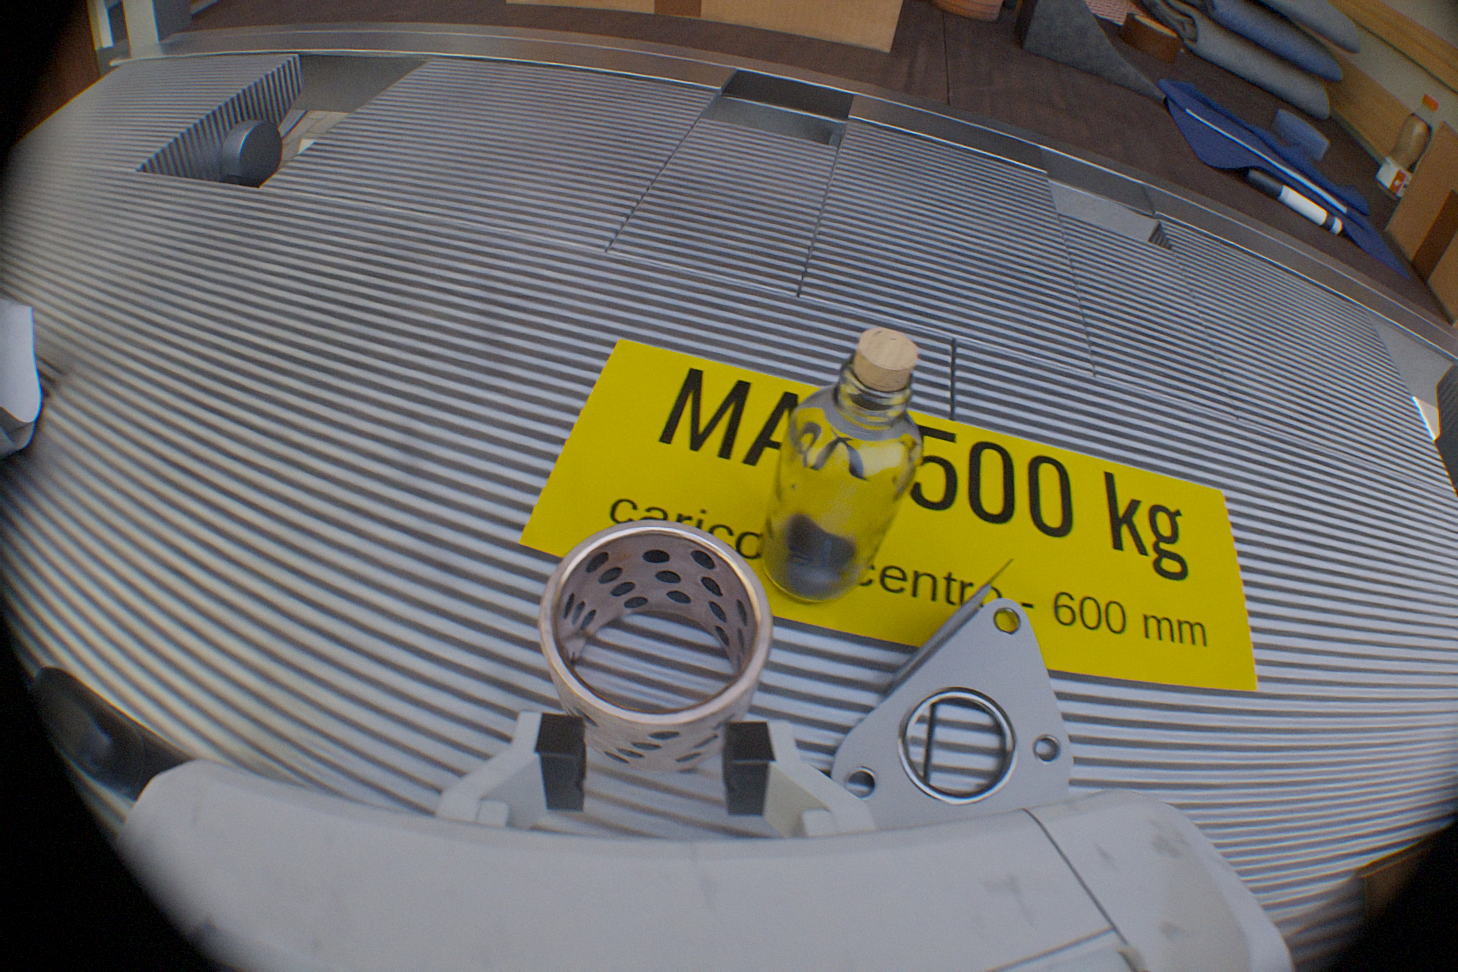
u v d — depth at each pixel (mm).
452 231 351
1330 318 463
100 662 156
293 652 188
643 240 366
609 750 178
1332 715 220
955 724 214
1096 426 322
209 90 466
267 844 76
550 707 199
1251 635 248
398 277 320
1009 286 390
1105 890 88
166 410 239
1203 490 303
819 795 126
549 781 132
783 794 134
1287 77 1057
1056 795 193
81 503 195
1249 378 376
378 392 270
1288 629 251
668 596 217
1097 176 552
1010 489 287
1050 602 251
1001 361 343
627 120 461
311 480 235
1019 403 324
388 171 386
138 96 461
